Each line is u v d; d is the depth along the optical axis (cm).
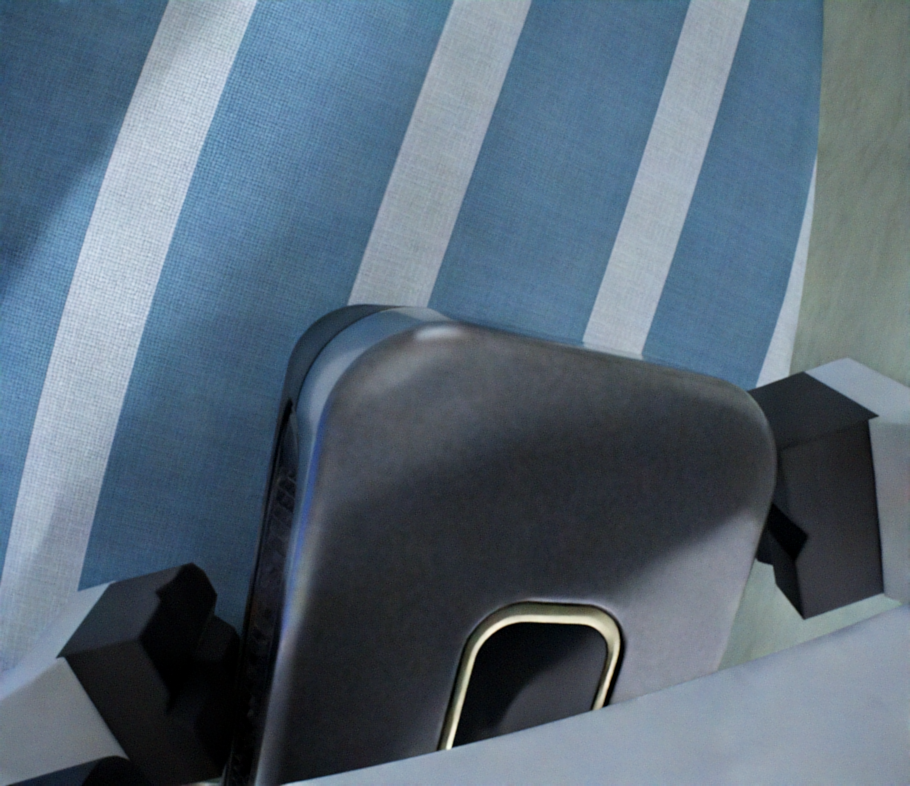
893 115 18.4
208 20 8.4
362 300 9.6
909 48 18.2
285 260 9.2
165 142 8.5
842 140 20.1
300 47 8.8
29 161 8.1
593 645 5.3
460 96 9.5
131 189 8.5
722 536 5.5
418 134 9.4
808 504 5.8
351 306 7.0
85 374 8.7
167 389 9.1
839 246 19.4
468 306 10.0
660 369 5.2
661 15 10.1
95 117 8.2
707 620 5.6
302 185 9.1
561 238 10.3
